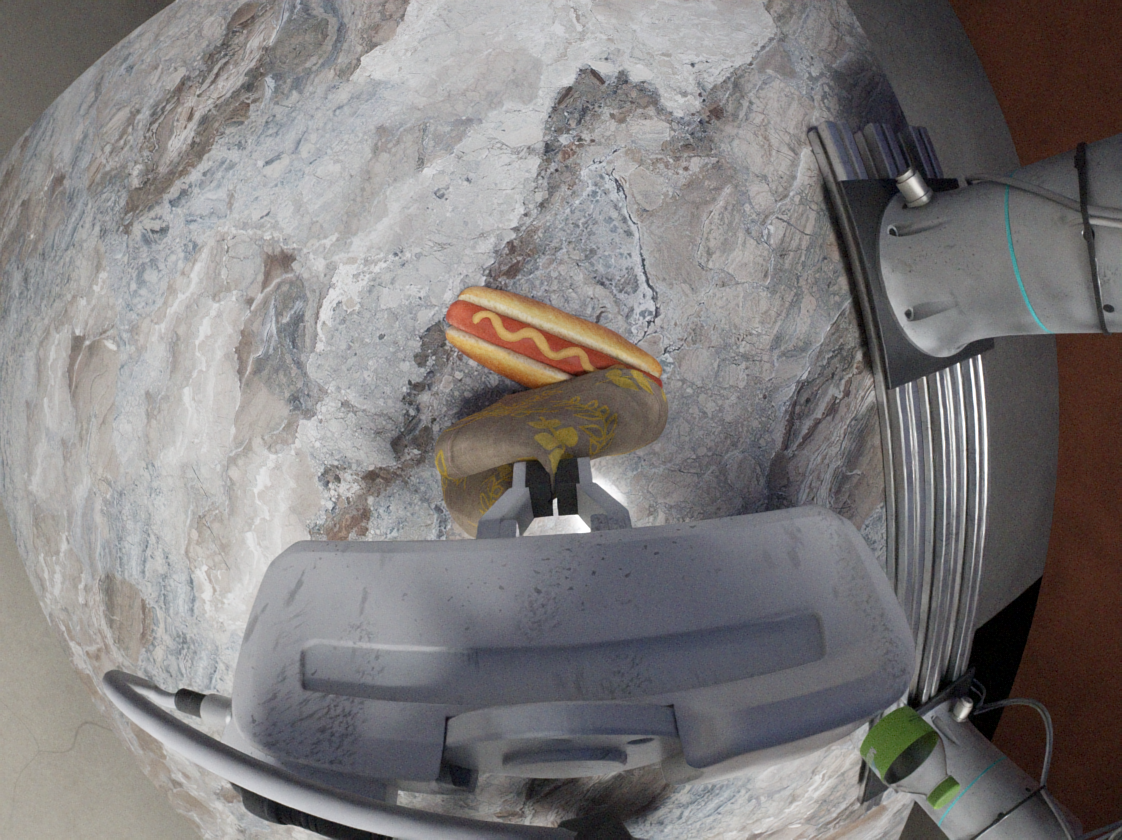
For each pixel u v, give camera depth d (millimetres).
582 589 111
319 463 310
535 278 306
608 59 286
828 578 104
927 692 365
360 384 305
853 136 308
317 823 65
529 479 161
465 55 277
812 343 328
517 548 123
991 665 1406
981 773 247
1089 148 101
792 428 335
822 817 424
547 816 373
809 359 329
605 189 301
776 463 337
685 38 287
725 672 90
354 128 279
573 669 94
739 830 406
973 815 216
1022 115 959
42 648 298
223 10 239
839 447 341
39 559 289
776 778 394
